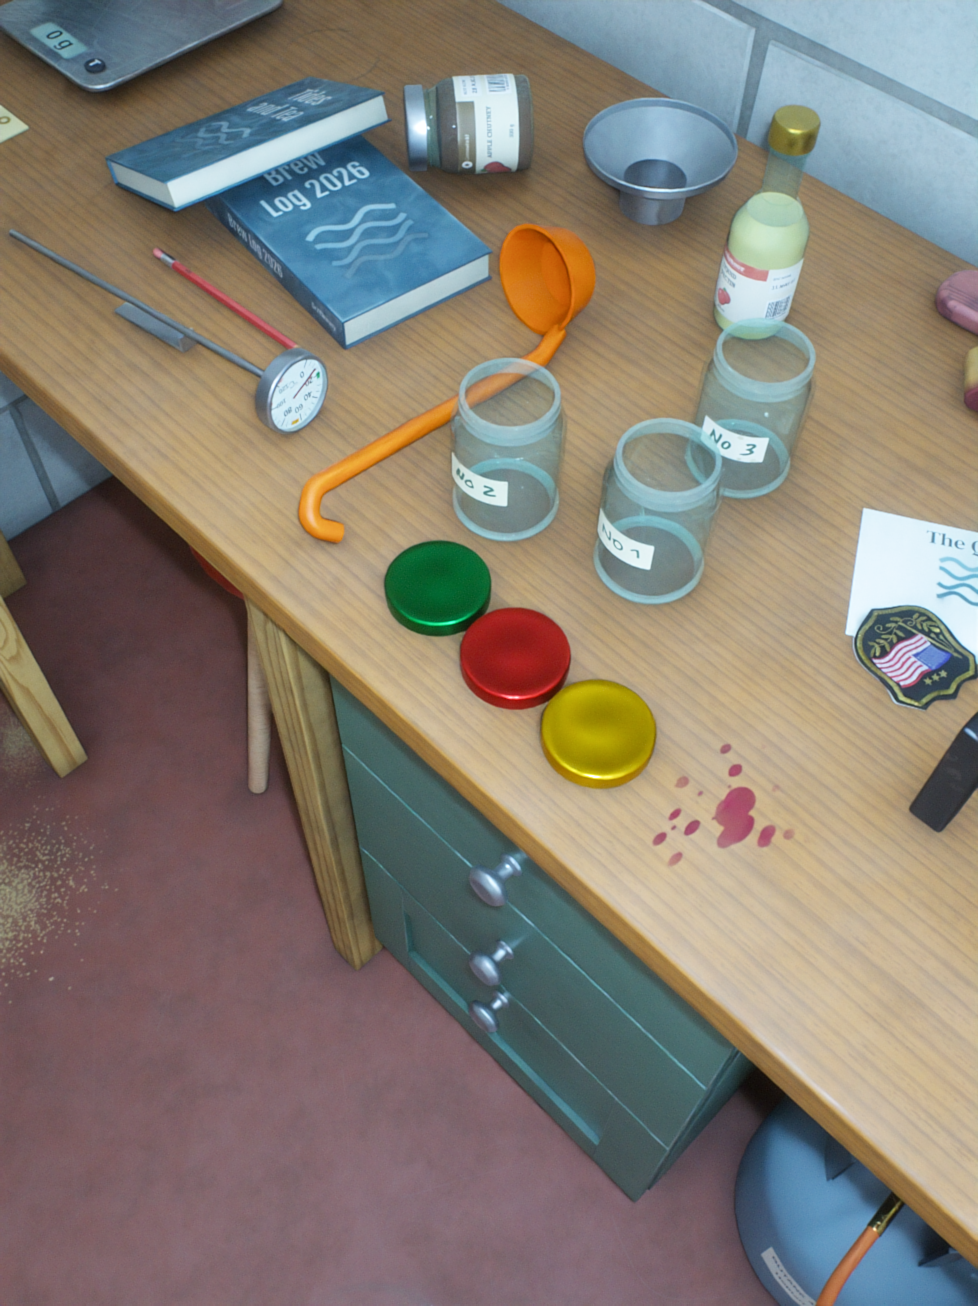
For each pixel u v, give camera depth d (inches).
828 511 32.29
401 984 57.98
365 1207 52.60
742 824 27.22
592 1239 52.02
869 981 25.32
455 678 29.28
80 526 73.06
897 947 25.73
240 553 31.28
